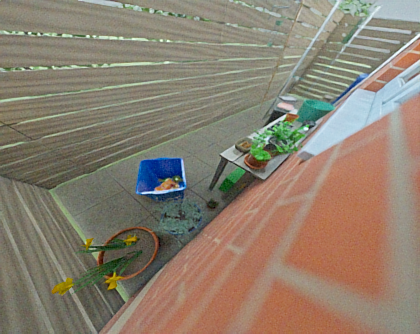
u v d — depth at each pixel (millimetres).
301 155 323
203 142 1832
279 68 2266
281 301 72
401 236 56
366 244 64
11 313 395
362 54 2558
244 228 235
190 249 560
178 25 865
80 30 626
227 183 1102
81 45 661
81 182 1223
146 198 1187
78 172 1185
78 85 763
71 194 1137
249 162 629
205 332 95
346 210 92
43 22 550
